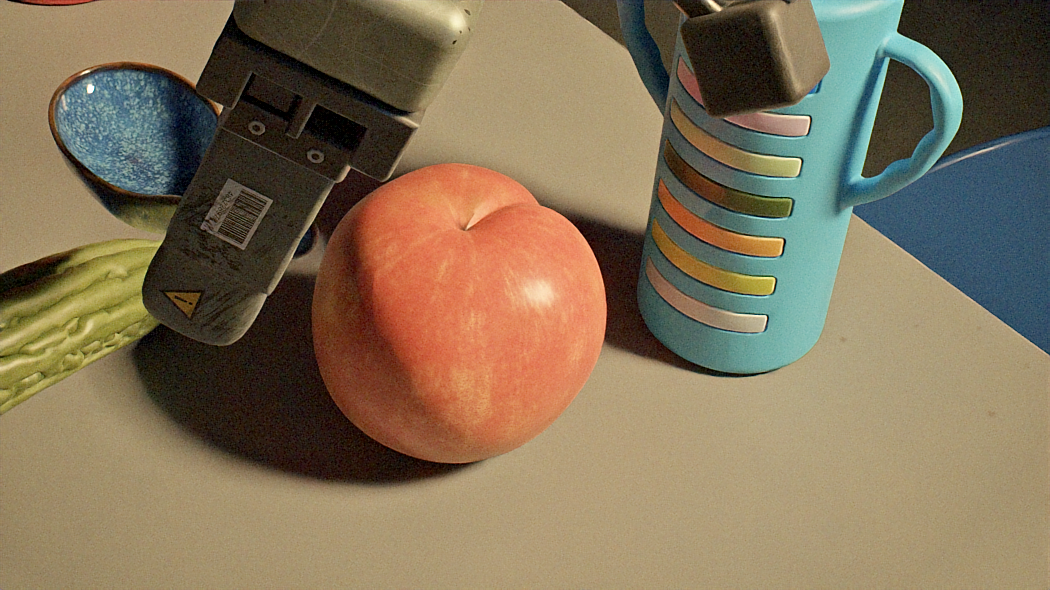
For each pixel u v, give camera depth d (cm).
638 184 86.7
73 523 72.5
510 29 93.1
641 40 78.5
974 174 130.5
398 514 73.8
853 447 77.6
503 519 74.0
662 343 80.0
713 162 75.1
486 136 88.0
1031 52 221.4
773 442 77.5
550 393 72.4
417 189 74.1
